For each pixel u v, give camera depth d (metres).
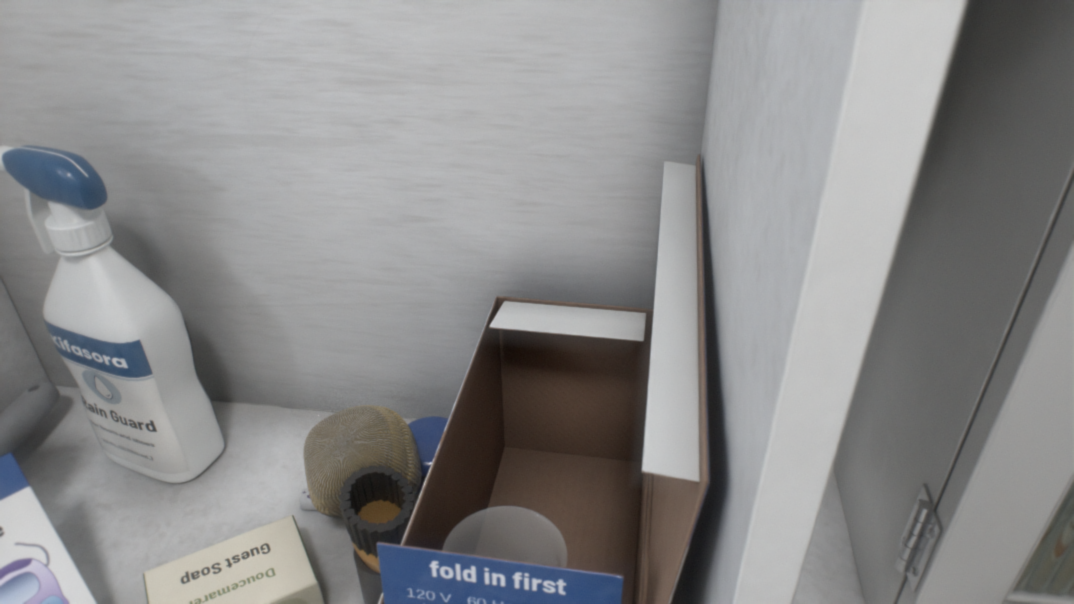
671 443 0.250
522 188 0.489
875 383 0.485
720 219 0.316
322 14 0.444
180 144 0.507
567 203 0.490
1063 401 0.312
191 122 0.497
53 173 0.443
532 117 0.461
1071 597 0.386
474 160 0.483
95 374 0.514
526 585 0.287
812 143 0.152
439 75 0.455
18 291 0.604
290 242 0.538
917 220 0.432
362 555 0.438
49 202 0.461
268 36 0.457
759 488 0.185
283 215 0.527
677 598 0.389
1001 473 0.338
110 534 0.524
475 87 0.456
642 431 0.556
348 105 0.474
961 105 0.382
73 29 0.472
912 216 0.440
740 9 0.297
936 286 0.398
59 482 0.564
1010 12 0.335
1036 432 0.323
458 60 0.448
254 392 0.628
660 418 0.259
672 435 0.253
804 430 0.173
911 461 0.414
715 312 0.309
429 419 0.564
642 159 0.466
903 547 0.398
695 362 0.286
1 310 0.599
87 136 0.514
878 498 0.463
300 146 0.495
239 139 0.498
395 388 0.602
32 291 0.601
